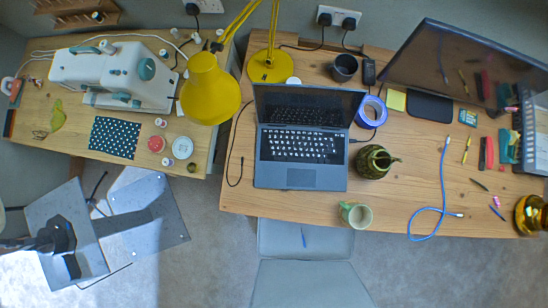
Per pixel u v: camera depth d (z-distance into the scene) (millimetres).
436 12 595
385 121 839
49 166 1248
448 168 825
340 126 799
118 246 1518
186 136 835
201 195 1551
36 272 1487
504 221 805
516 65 467
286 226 1074
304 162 809
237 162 827
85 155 829
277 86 627
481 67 528
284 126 815
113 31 875
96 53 540
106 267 778
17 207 852
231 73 1363
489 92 635
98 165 1567
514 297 1470
